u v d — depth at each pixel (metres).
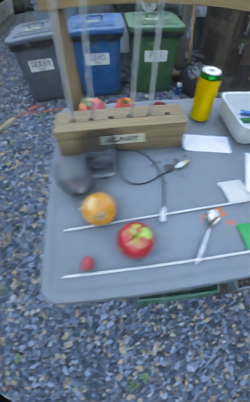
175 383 0.847
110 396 0.814
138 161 0.558
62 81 1.788
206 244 0.438
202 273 0.408
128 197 0.497
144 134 0.535
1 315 0.975
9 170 1.478
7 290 1.052
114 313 1.014
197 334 0.965
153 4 3.162
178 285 0.395
